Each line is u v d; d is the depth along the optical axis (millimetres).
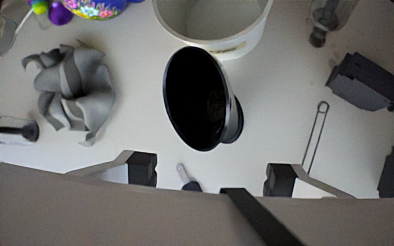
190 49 214
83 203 54
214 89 318
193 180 332
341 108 300
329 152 299
